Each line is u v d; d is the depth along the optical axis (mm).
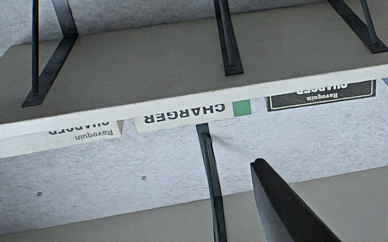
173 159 821
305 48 575
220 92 500
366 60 534
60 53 613
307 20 657
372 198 849
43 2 640
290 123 830
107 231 824
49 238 818
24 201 805
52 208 824
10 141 543
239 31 639
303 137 851
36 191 799
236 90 502
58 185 802
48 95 517
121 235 814
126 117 493
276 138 841
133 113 492
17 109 494
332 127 853
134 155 800
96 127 561
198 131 797
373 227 788
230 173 862
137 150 796
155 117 572
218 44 605
